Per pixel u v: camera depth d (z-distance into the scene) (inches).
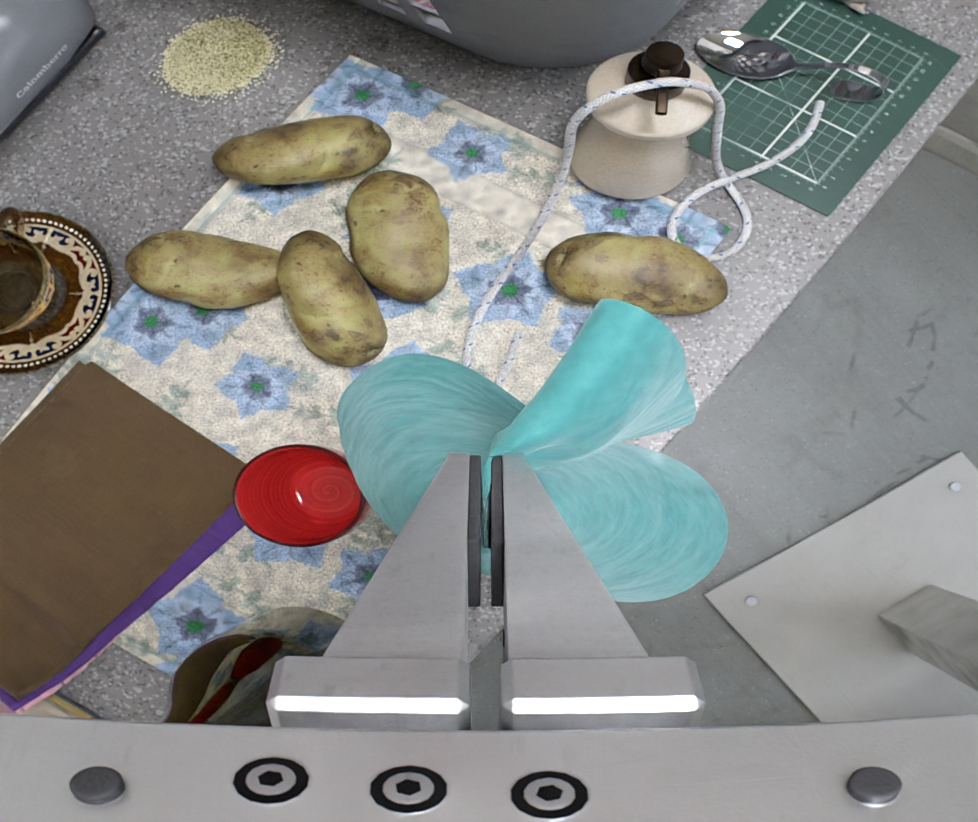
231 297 25.87
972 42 26.94
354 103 27.59
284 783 4.57
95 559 26.69
